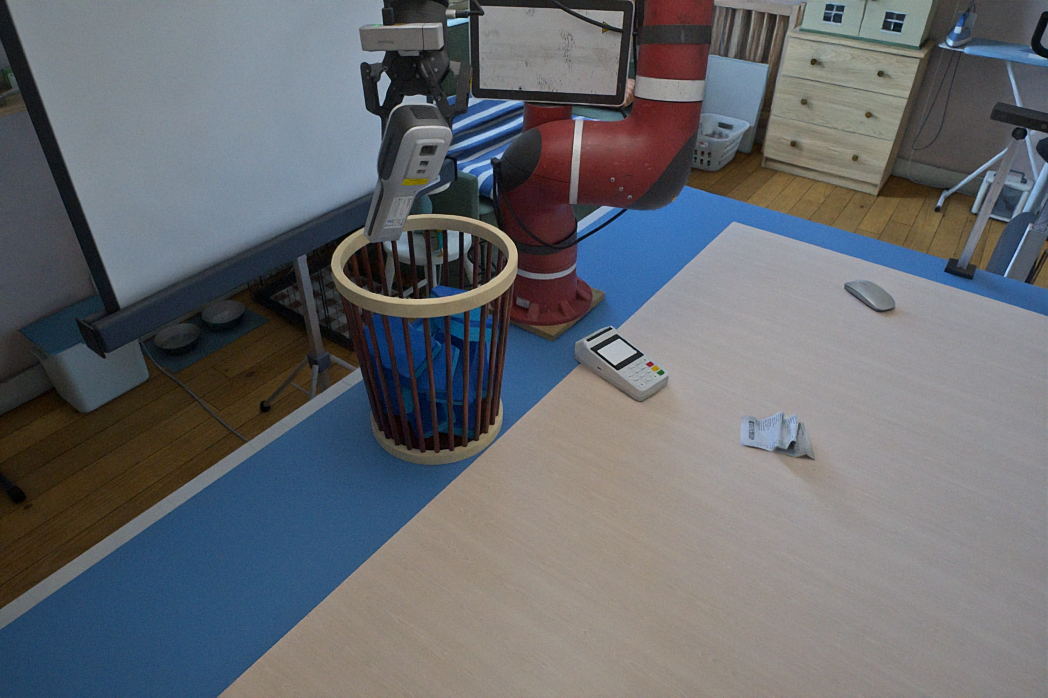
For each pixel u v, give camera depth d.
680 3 0.951
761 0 4.084
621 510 0.952
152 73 1.234
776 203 3.784
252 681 0.746
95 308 2.330
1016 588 0.852
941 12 3.623
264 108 1.456
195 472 2.104
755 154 4.395
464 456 1.028
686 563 0.882
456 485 0.985
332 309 2.820
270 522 0.929
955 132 3.862
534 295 1.292
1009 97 3.626
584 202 1.108
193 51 1.282
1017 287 1.470
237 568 0.868
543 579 0.860
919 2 3.366
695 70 0.994
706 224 1.688
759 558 0.889
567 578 0.862
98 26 1.129
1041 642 0.791
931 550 0.900
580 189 1.075
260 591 0.842
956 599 0.839
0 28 1.015
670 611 0.826
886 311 1.376
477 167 2.750
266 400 2.290
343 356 2.594
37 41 1.063
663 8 0.961
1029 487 0.992
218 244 1.485
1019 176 3.776
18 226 2.147
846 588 0.853
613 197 1.083
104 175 1.230
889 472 1.015
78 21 1.101
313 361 1.919
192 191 1.388
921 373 1.212
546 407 1.125
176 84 1.278
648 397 1.149
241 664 0.765
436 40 0.744
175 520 0.927
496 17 1.046
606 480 0.997
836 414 1.120
